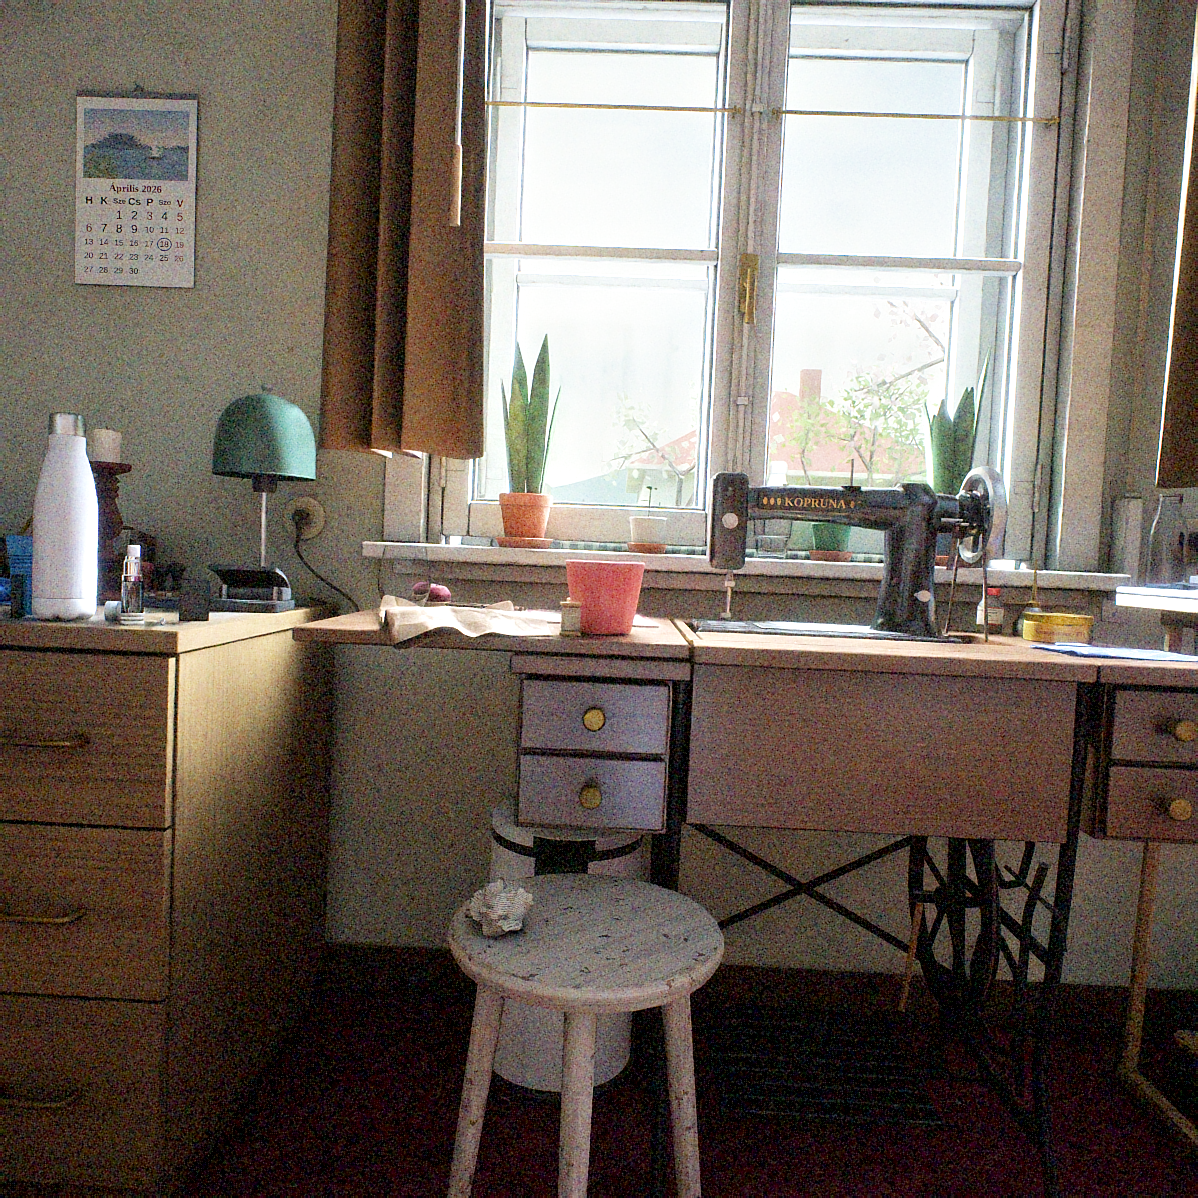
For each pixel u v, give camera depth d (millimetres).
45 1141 1083
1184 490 1633
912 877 1504
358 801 1703
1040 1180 1260
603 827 1097
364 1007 1650
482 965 898
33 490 1694
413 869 1705
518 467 1592
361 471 1675
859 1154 1299
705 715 1109
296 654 1465
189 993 1137
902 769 1105
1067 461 1623
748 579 1645
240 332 1670
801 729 1107
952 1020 1460
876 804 1108
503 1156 1261
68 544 1096
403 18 1400
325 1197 1167
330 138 1650
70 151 1665
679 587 1649
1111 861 1666
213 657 1162
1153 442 1631
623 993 860
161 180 1655
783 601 1663
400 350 1448
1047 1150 1142
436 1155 1257
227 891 1238
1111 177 1599
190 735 1108
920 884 1502
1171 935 1669
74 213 1669
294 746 1475
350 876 1709
